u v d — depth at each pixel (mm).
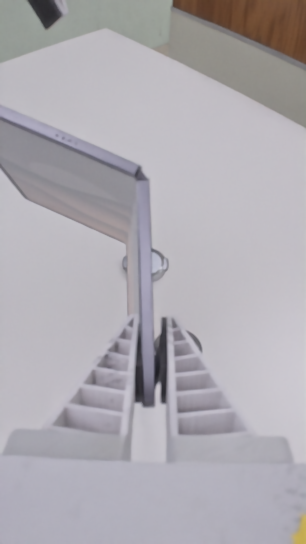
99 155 149
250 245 658
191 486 77
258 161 783
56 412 113
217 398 126
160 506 73
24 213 685
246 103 905
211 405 126
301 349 552
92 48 1046
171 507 73
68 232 663
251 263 637
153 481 78
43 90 916
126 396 121
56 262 627
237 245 657
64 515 71
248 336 562
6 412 491
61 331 559
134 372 140
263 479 79
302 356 546
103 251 642
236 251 650
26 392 507
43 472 79
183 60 1287
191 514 72
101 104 884
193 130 835
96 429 117
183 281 613
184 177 748
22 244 646
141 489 76
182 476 79
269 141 823
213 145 807
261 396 513
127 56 1022
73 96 902
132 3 2335
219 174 756
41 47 2150
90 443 98
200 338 559
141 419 492
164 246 651
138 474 80
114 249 645
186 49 1256
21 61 1000
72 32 2212
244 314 583
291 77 1056
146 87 931
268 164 779
